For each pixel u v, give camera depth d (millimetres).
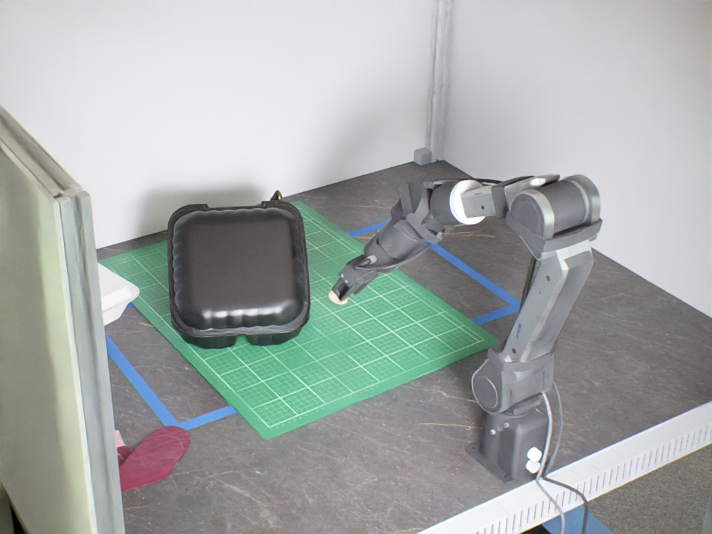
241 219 1843
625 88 1942
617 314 1919
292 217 1861
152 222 2168
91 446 1133
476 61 2271
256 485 1555
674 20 1816
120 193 2105
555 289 1384
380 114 2349
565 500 1566
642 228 1992
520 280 2017
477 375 1537
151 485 1558
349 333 1870
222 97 2132
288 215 1860
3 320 1292
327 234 2163
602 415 1683
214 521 1496
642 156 1948
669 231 1939
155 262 2077
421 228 1590
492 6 2187
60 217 1007
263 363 1798
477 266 2060
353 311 1928
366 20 2230
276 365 1793
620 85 1951
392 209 1620
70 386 1104
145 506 1522
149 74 2032
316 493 1540
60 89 1956
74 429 1134
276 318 1787
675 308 1934
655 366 1789
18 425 1369
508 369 1482
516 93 2190
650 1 1848
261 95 2176
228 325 1789
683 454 1673
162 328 1888
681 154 1873
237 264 1809
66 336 1070
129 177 2100
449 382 1756
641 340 1852
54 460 1247
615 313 1922
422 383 1754
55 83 1947
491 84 2248
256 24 2104
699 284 1912
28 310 1175
